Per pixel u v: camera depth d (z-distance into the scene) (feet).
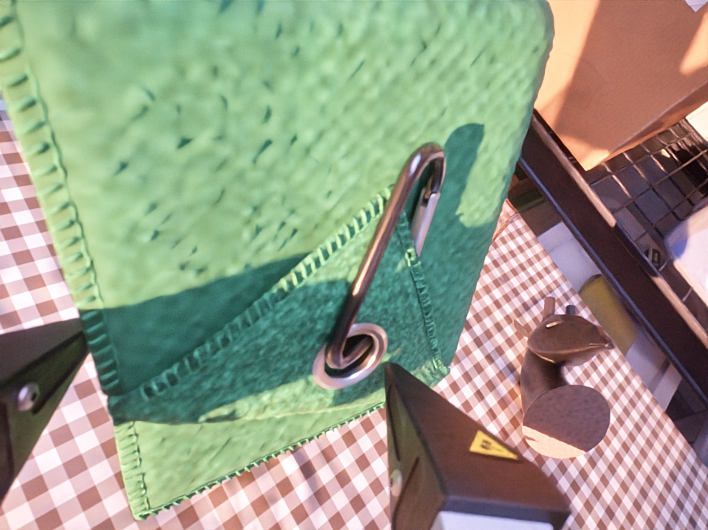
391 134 0.372
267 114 0.302
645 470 1.253
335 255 0.366
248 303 0.379
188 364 0.338
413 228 0.429
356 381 0.458
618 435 1.269
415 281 0.432
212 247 0.327
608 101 1.943
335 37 0.300
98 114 0.239
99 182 0.255
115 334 0.317
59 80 0.221
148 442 0.412
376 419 0.944
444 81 0.371
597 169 2.304
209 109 0.272
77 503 0.658
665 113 1.835
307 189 0.354
